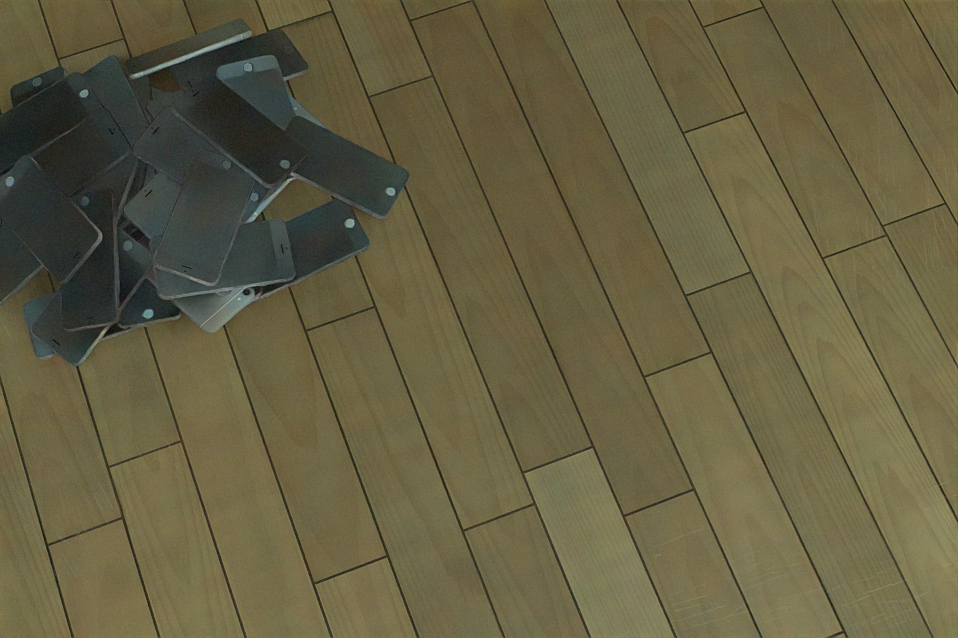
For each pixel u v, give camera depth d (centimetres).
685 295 149.9
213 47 154.7
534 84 158.8
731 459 143.3
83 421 144.1
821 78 159.5
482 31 161.3
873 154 156.1
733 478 142.6
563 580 138.7
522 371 146.5
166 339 147.4
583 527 140.6
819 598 138.3
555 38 161.0
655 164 155.4
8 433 143.6
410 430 144.1
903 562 139.7
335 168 152.1
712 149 156.1
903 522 141.2
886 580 139.0
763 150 156.1
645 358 147.1
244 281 145.8
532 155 155.6
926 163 155.7
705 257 151.4
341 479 142.2
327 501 141.4
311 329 148.1
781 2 163.1
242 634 136.5
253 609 137.4
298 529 140.3
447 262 150.9
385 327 148.1
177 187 148.0
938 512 141.6
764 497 141.9
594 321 148.6
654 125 157.1
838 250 151.8
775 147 156.3
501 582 138.6
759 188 154.4
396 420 144.5
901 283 150.5
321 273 150.3
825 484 142.5
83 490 141.5
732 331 148.3
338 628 136.8
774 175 155.0
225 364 146.5
